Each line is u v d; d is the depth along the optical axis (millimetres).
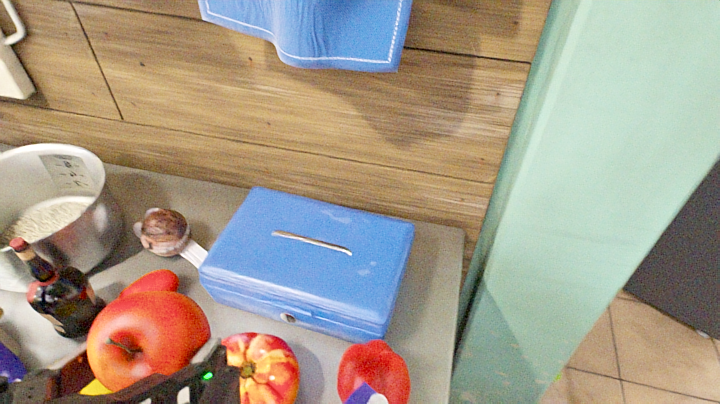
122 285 658
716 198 1245
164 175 817
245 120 699
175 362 272
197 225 738
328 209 655
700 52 455
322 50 465
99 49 670
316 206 659
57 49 687
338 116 654
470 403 1112
